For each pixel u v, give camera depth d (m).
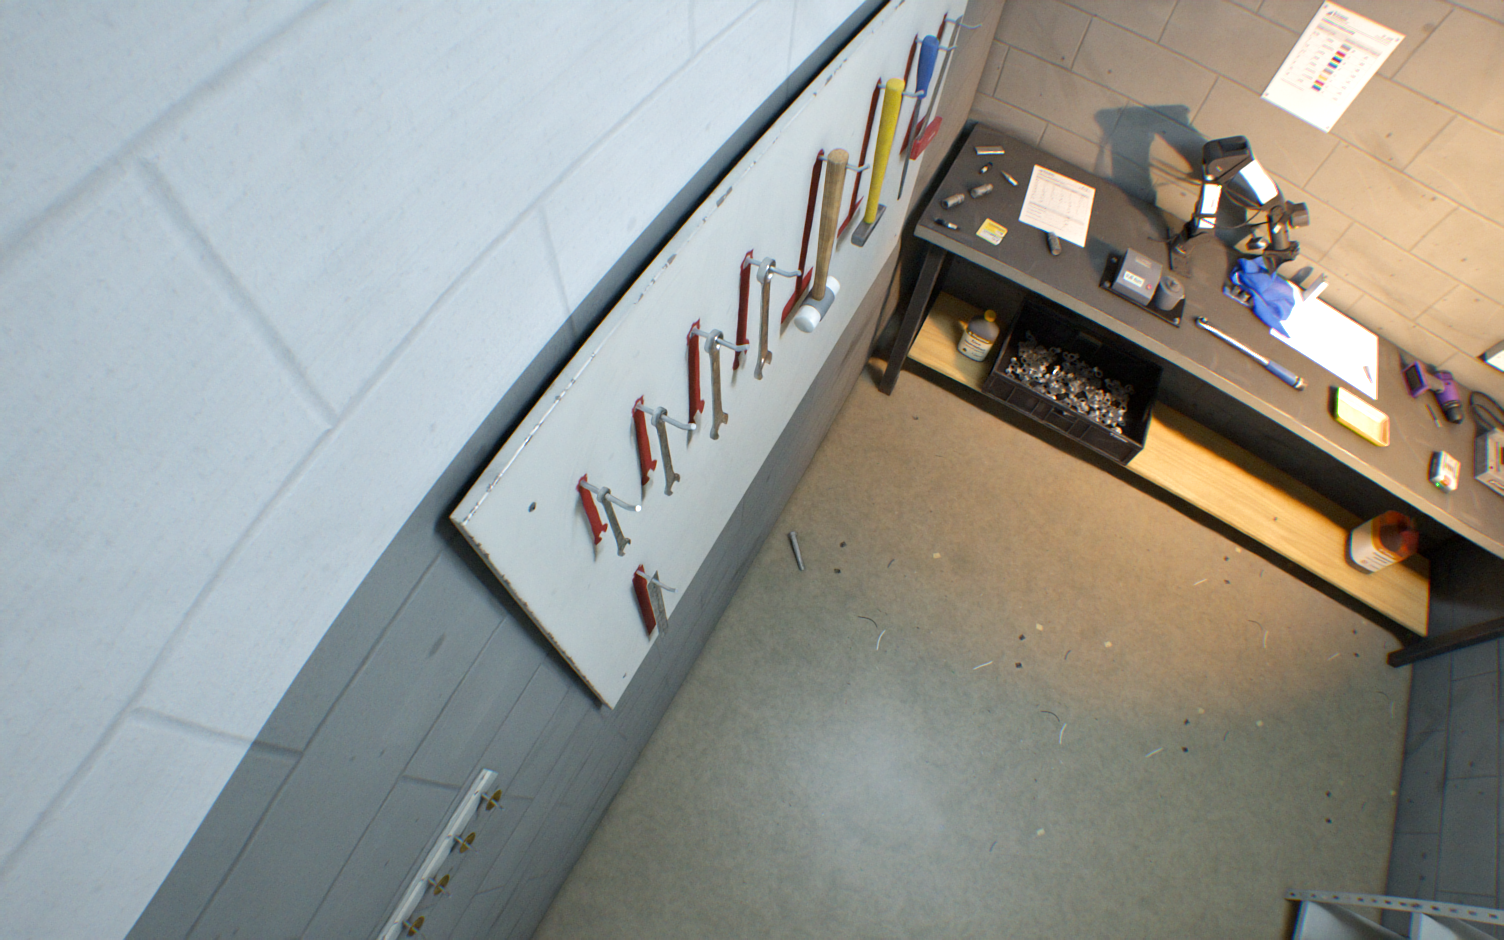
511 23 0.352
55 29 0.167
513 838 1.193
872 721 2.255
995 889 2.029
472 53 0.340
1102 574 2.515
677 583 1.331
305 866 0.542
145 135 0.206
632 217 0.597
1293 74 1.569
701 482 1.139
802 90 0.804
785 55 0.709
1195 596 2.492
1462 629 2.078
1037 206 2.064
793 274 0.806
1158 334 1.873
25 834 0.266
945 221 1.980
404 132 0.328
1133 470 2.499
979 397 2.823
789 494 2.531
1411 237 1.697
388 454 0.444
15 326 0.193
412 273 0.387
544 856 1.528
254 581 0.369
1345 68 1.481
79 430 0.231
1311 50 1.497
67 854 0.292
